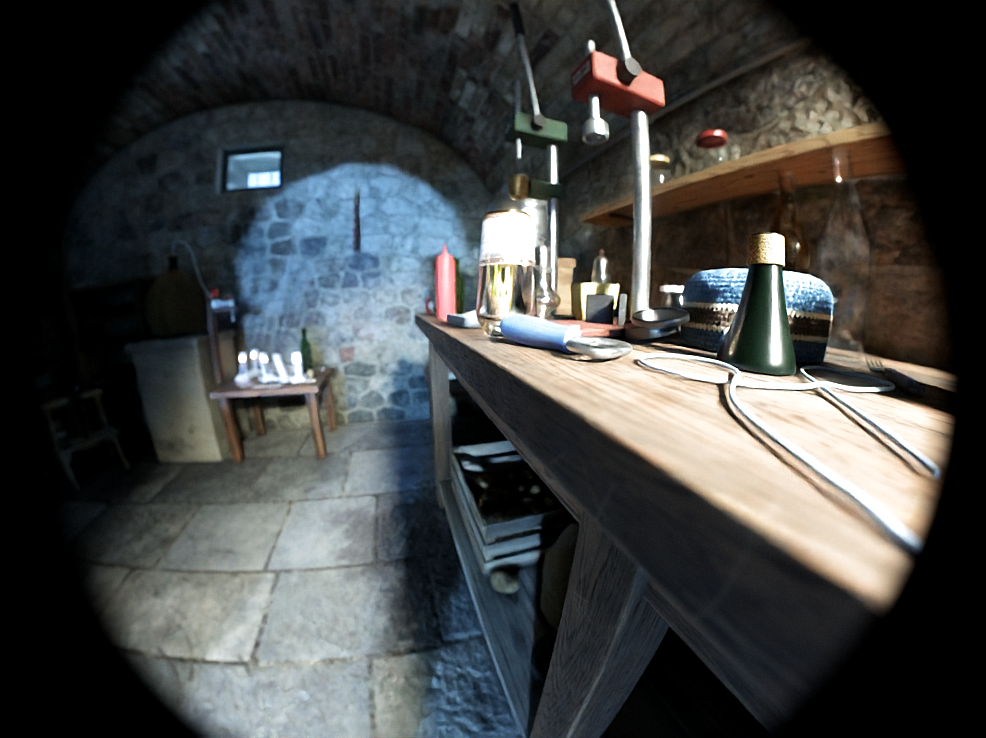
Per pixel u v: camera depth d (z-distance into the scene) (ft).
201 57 3.033
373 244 6.481
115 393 5.056
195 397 4.594
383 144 5.981
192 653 1.605
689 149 2.108
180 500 3.630
